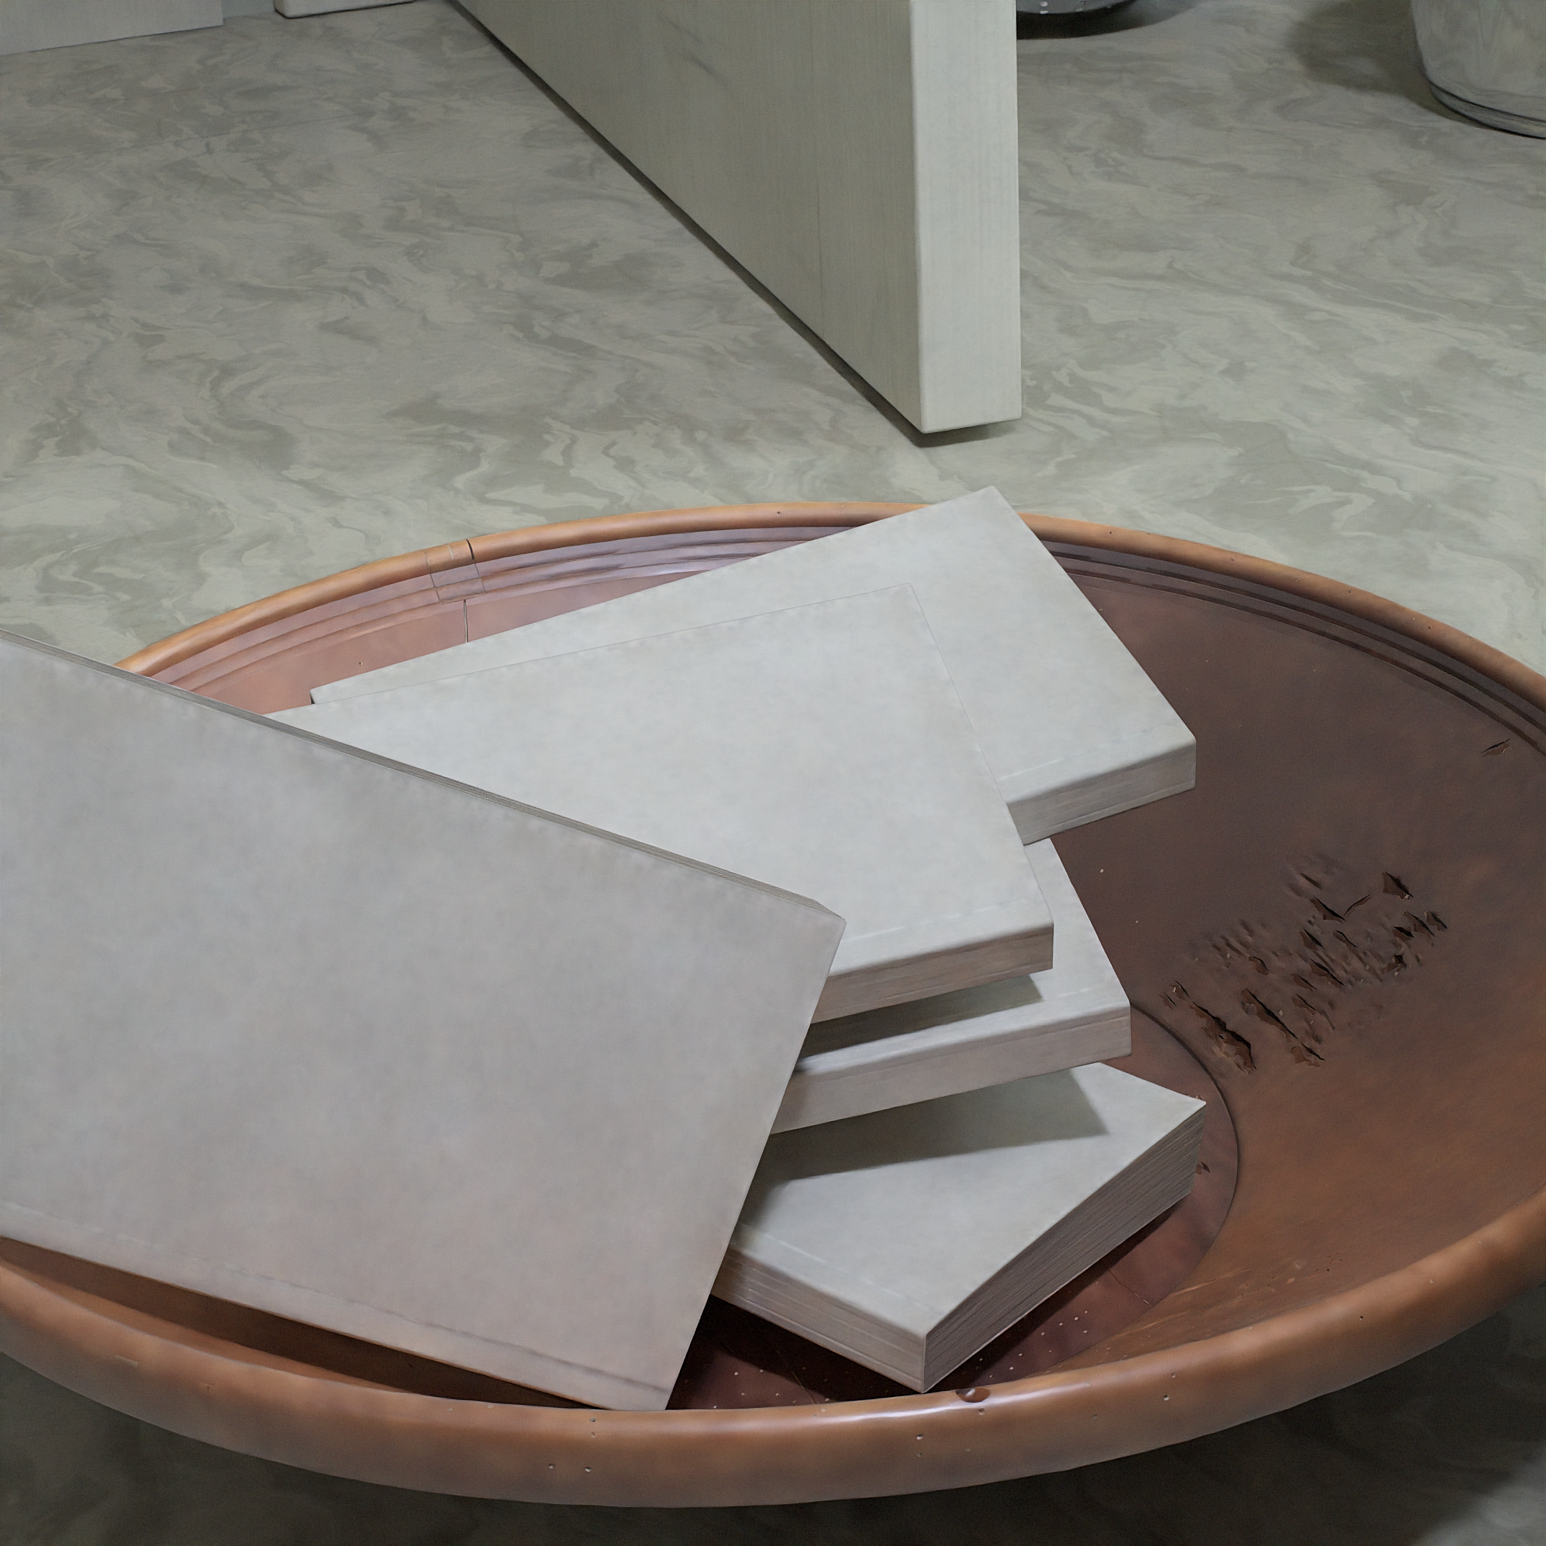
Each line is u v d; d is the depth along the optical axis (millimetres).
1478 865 784
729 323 1363
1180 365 1294
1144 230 1455
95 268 1468
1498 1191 644
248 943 617
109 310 1412
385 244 1483
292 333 1374
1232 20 1792
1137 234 1450
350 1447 562
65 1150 616
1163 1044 806
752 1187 699
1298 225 1453
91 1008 613
